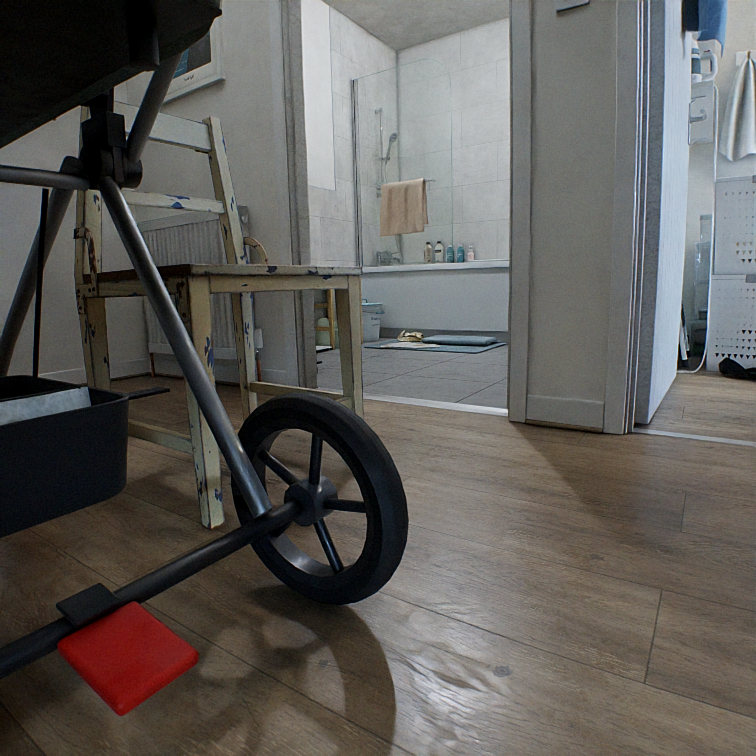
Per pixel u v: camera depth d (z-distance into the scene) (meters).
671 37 1.300
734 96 2.538
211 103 1.982
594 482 1.014
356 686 0.506
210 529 0.854
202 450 0.827
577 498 0.942
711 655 0.522
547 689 0.492
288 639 0.580
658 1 1.190
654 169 1.268
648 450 1.192
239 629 0.598
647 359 1.357
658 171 1.264
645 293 1.333
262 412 0.627
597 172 1.255
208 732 0.450
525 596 0.649
